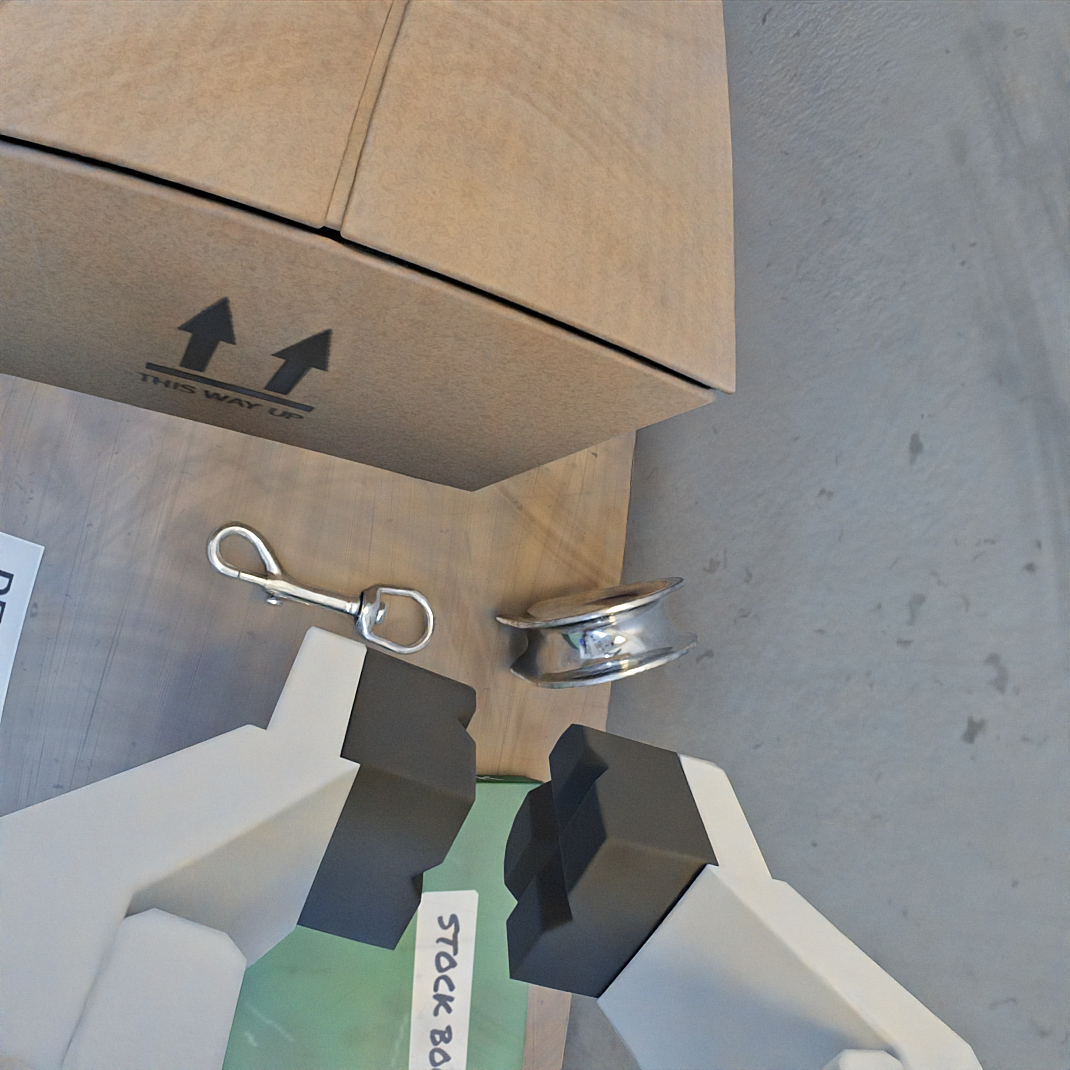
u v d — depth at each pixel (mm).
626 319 199
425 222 168
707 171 231
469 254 174
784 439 339
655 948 54
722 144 239
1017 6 254
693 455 390
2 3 112
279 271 171
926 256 288
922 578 263
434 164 171
